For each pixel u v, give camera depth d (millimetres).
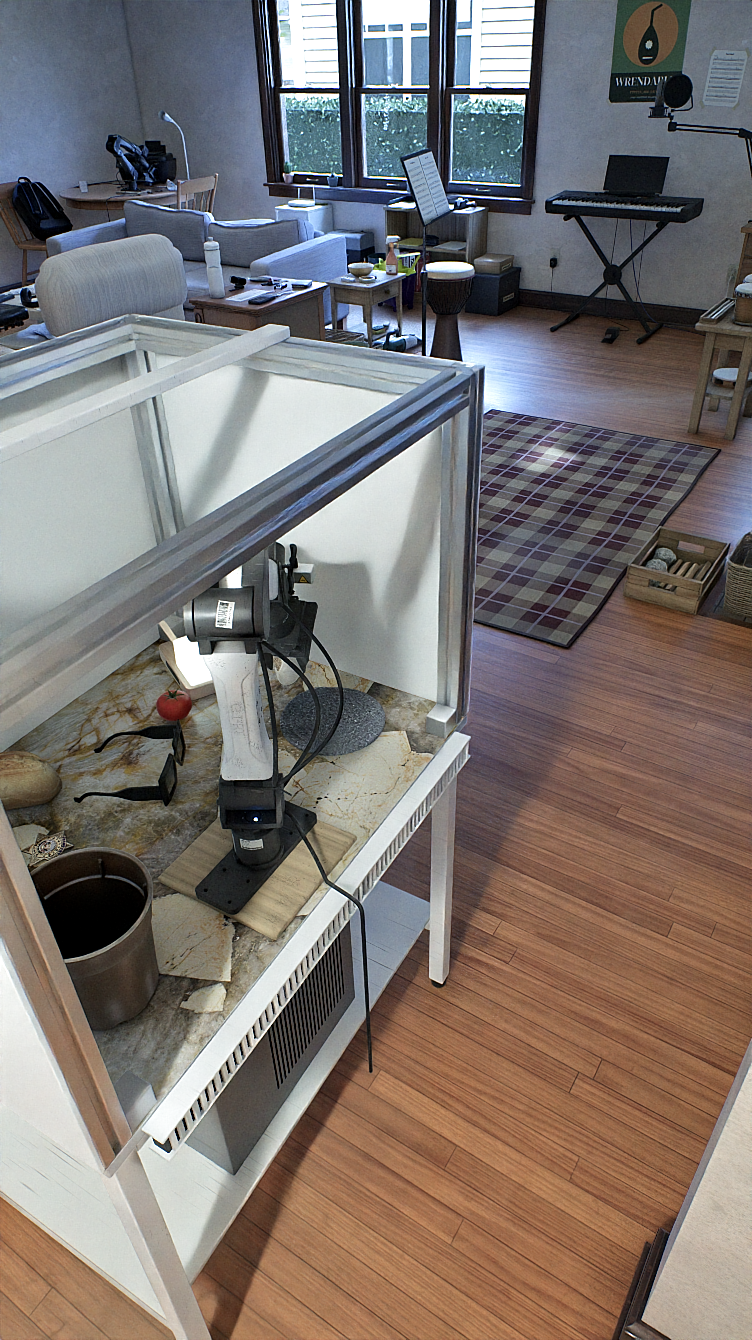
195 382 1391
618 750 2507
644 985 1887
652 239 5946
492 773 2440
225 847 1223
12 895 670
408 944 1714
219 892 1146
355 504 1356
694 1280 1153
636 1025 1811
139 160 6880
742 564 3196
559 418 4688
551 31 5637
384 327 5760
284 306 4342
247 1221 1525
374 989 1634
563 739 2552
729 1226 1044
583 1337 1379
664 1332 1276
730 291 5852
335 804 1301
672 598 3092
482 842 2232
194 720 1469
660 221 5414
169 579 710
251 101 7016
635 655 2888
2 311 4621
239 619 980
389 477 1296
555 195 5792
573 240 6228
